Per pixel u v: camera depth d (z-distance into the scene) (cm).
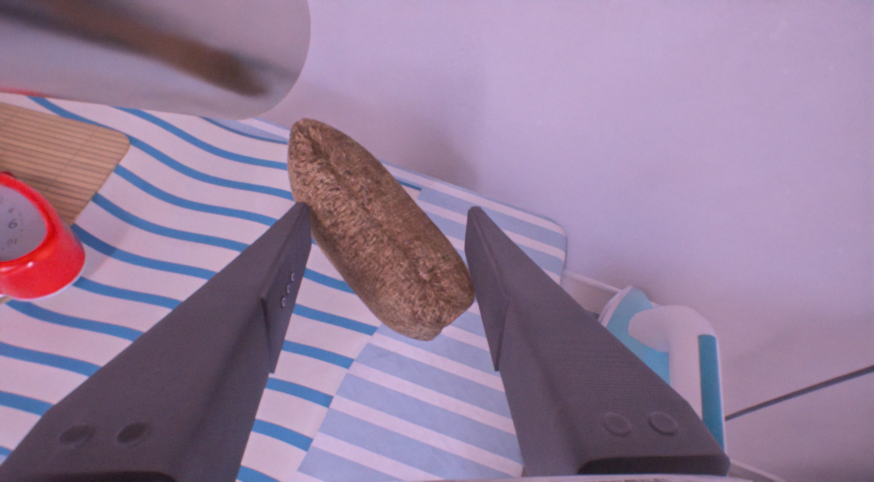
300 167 16.9
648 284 75.0
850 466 101.3
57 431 7.2
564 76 50.9
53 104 48.7
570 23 46.1
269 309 11.5
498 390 40.1
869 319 64.2
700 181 55.7
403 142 68.2
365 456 36.1
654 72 47.1
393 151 70.5
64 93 12.6
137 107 15.3
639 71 47.6
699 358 31.4
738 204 56.5
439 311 15.5
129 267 41.0
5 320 37.4
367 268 16.7
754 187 53.8
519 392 10.7
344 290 42.6
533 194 67.5
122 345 37.6
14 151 44.9
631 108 51.2
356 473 35.4
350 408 37.7
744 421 101.7
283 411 36.7
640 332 38.6
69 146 46.0
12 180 38.0
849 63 40.5
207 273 41.7
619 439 7.6
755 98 45.7
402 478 35.6
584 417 8.0
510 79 53.5
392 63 57.5
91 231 42.2
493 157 64.3
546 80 52.0
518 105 56.0
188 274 41.4
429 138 65.7
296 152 16.9
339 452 35.9
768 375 84.0
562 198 66.1
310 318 40.9
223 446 8.7
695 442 7.6
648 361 37.6
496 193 70.1
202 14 13.4
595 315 47.9
